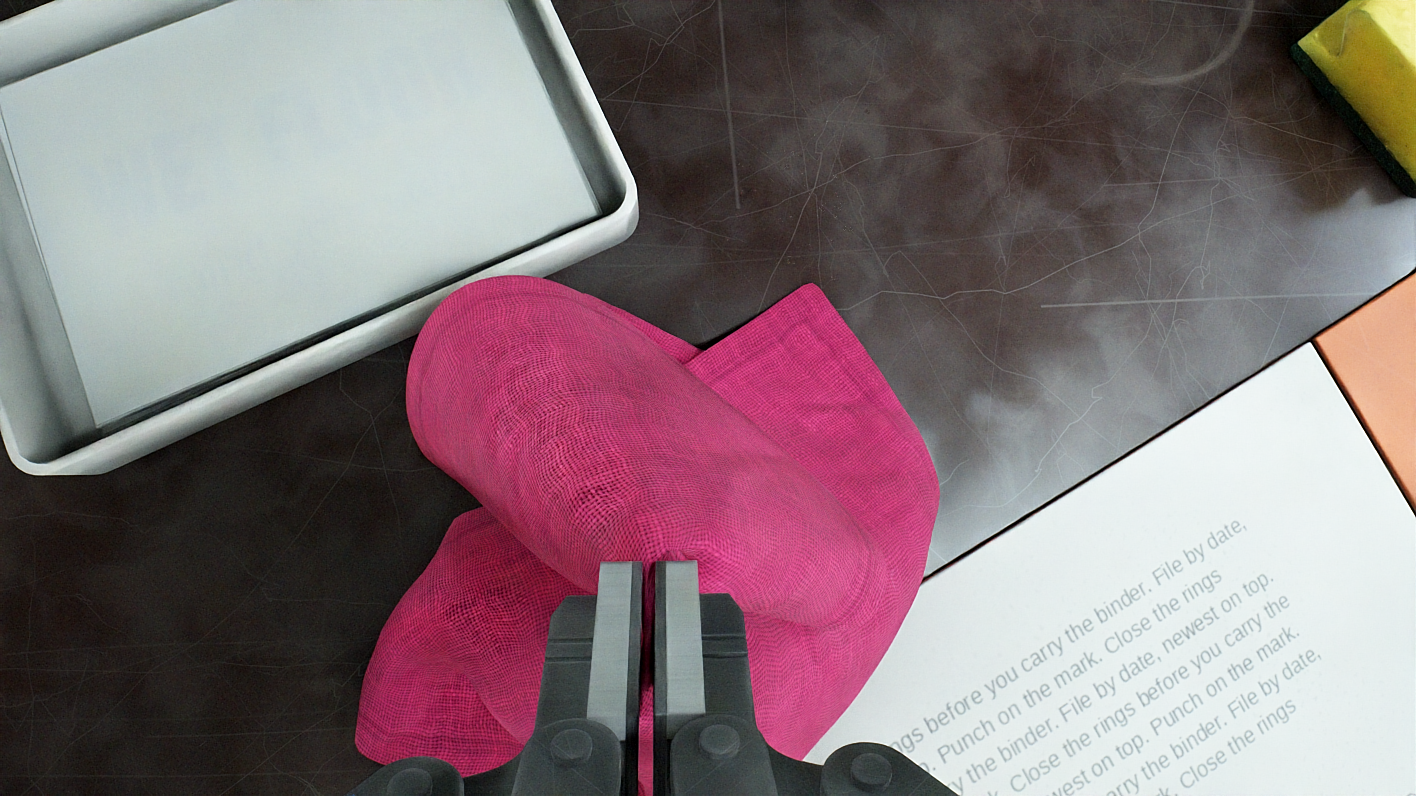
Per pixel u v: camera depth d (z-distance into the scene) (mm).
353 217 316
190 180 312
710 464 210
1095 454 339
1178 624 325
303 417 312
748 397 317
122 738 282
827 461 307
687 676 144
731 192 348
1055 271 354
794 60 363
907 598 287
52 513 295
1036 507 332
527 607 275
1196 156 372
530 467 208
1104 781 309
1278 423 346
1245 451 342
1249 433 344
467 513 304
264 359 303
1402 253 373
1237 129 377
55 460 269
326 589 300
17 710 280
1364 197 377
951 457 333
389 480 310
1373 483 345
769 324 334
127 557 295
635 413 218
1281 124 380
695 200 345
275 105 322
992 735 309
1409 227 376
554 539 200
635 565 168
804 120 358
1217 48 385
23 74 321
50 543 293
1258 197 371
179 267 305
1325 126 382
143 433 274
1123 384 347
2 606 287
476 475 235
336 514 306
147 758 281
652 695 173
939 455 333
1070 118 370
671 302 335
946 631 316
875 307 343
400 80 329
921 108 364
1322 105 385
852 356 335
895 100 364
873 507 297
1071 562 326
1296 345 358
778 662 219
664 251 339
